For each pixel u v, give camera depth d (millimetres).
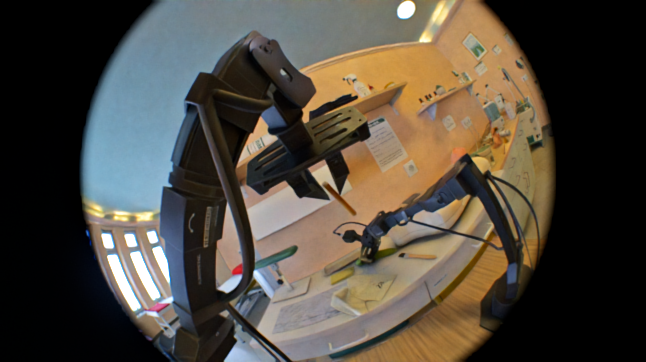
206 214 82
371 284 435
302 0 959
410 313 330
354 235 557
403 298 343
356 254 741
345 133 157
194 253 75
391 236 606
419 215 506
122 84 457
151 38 407
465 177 186
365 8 1260
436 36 1803
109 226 1028
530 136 697
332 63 968
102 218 816
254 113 96
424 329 227
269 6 897
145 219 2497
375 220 438
